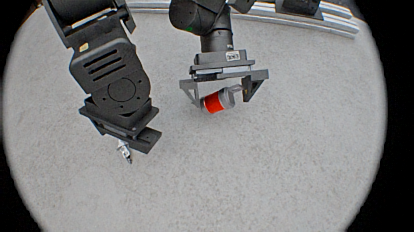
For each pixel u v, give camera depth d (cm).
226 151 31.1
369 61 39.0
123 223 26.4
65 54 50.3
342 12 44.3
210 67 26.2
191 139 32.9
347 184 25.9
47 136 35.9
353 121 31.4
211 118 34.7
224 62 26.3
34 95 42.9
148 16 55.6
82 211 27.6
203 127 33.9
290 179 27.7
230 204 26.8
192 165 30.4
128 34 51.5
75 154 33.2
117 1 15.6
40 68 48.5
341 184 26.1
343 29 42.9
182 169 30.2
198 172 29.7
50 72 46.8
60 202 28.5
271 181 27.9
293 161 29.1
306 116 33.1
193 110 36.0
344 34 43.5
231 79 39.2
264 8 46.0
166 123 35.0
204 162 30.5
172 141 33.0
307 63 39.9
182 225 25.8
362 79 36.3
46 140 35.4
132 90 16.6
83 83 13.4
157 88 39.8
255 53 42.8
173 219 26.3
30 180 30.8
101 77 14.0
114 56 13.4
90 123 36.6
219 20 26.2
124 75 14.6
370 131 29.9
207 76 31.0
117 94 16.1
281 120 33.2
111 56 13.3
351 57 40.0
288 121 32.9
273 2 49.7
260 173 28.7
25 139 36.0
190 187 28.6
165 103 37.5
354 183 25.7
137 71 15.8
